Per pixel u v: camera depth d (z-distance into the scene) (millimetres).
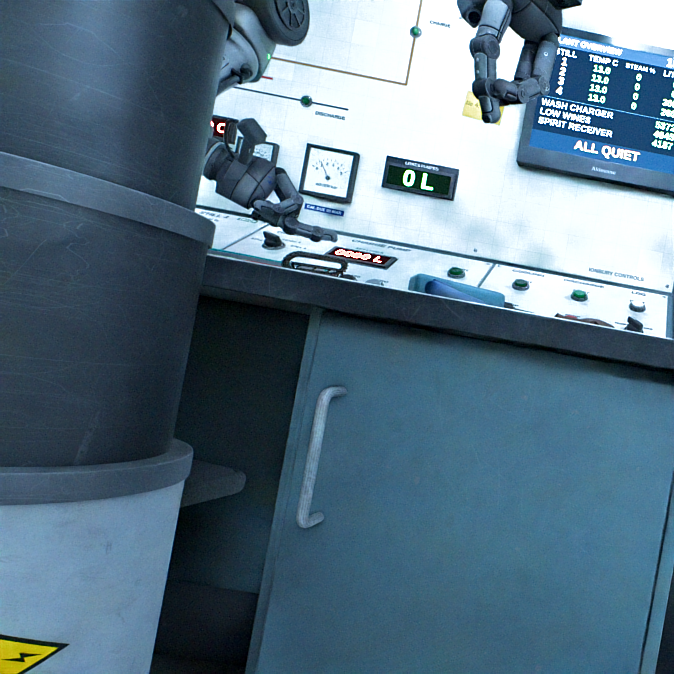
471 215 1061
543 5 345
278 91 1043
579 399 607
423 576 598
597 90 1051
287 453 610
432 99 1057
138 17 288
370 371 596
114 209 283
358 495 595
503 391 603
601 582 608
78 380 282
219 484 826
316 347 593
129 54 287
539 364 605
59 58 270
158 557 333
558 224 1069
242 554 1081
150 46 294
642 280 1077
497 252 1063
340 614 594
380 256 993
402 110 1055
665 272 1080
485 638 601
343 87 1049
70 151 275
